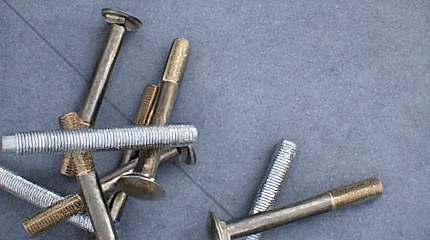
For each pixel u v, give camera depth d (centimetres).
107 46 59.1
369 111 60.3
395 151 59.3
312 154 59.3
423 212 57.9
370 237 57.3
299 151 59.4
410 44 62.0
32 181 56.0
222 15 62.8
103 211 51.3
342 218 57.8
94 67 59.2
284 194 58.4
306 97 60.7
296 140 59.6
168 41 62.1
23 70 61.4
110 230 51.2
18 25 62.6
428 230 57.4
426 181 58.6
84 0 63.3
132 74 61.3
